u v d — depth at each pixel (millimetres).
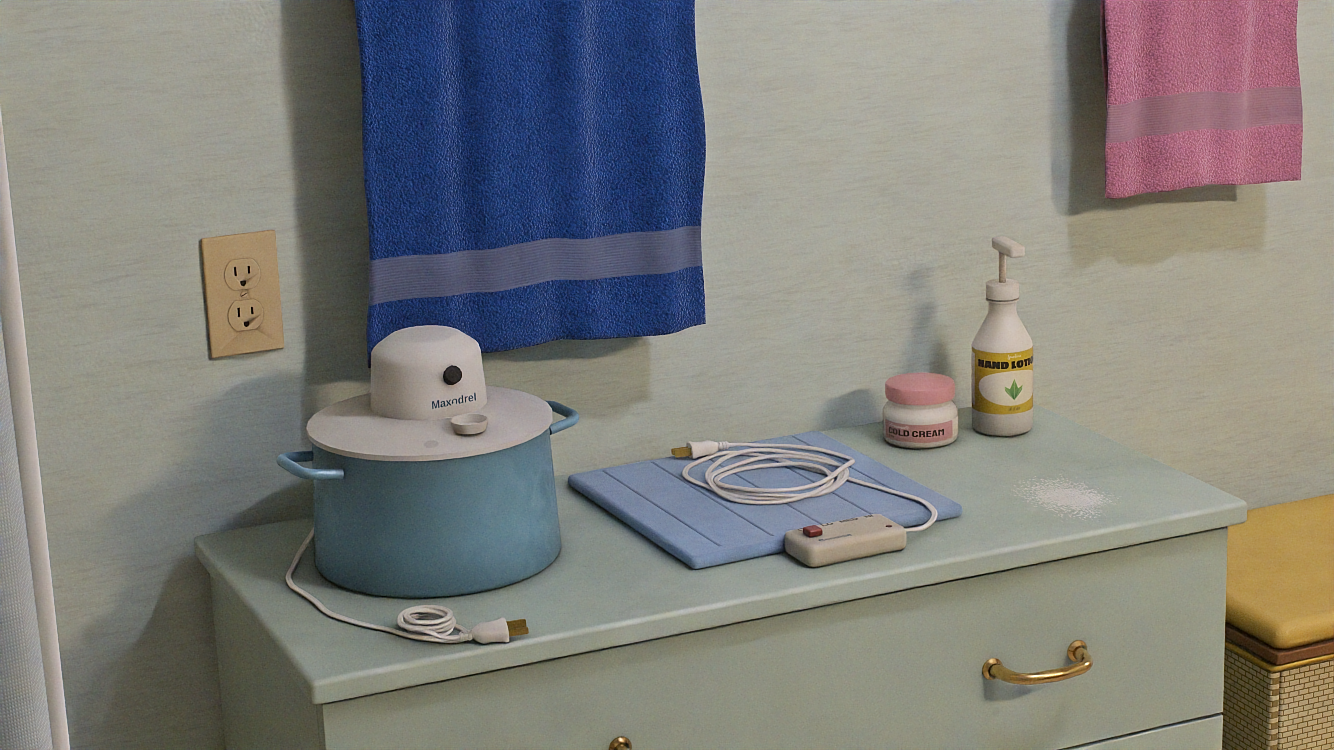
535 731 2122
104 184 2270
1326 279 2853
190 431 2357
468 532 2172
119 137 2266
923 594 2248
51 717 827
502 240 2347
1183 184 2638
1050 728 2340
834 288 2599
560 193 2365
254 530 2372
